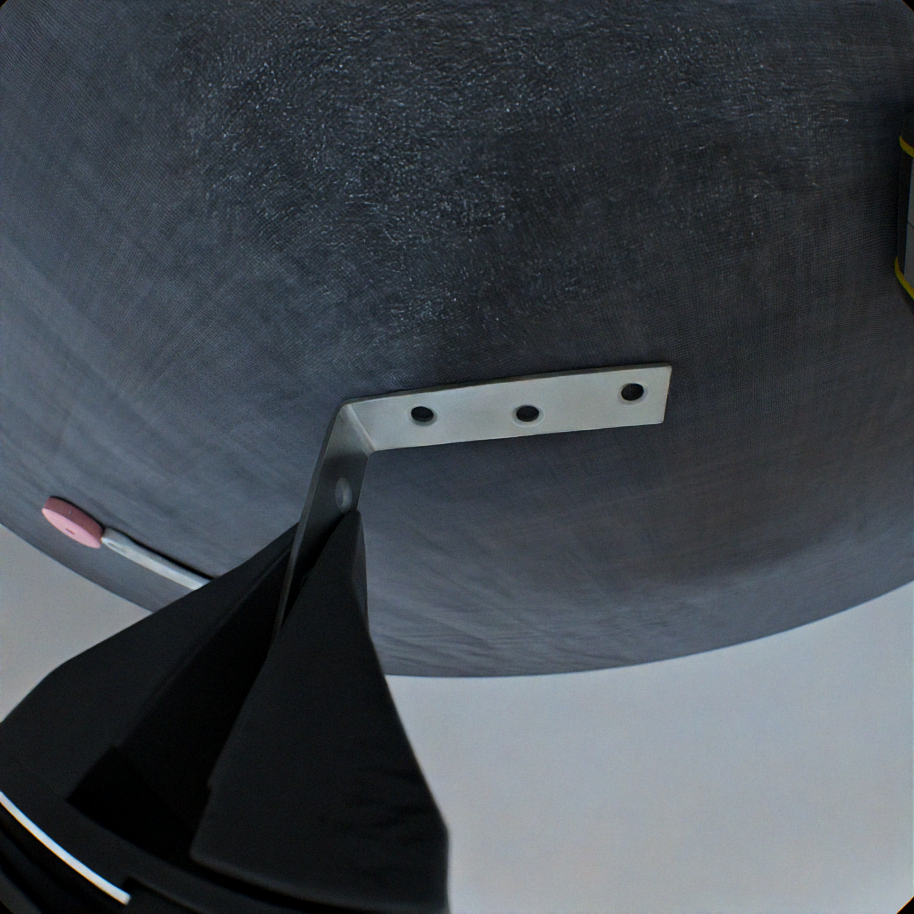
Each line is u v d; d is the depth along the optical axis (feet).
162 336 0.256
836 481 0.344
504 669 1.455
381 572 0.607
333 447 0.288
